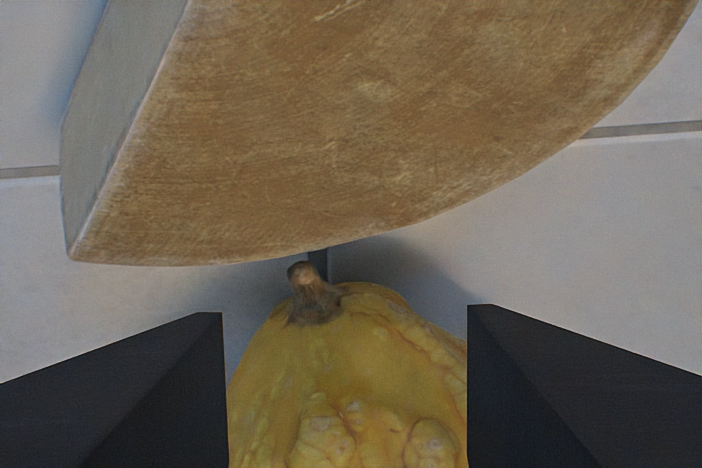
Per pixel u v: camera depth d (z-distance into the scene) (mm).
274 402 335
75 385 102
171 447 106
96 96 294
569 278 367
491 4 260
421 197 297
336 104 274
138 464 98
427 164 290
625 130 334
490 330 113
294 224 299
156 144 277
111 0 292
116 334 368
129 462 96
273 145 281
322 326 339
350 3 256
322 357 336
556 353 106
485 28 264
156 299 360
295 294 343
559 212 350
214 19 256
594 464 85
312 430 324
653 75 321
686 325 384
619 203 349
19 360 372
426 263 359
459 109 279
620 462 85
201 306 363
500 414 110
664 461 84
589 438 89
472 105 279
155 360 108
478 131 284
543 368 103
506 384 108
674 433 89
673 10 267
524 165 293
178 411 108
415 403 332
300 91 271
